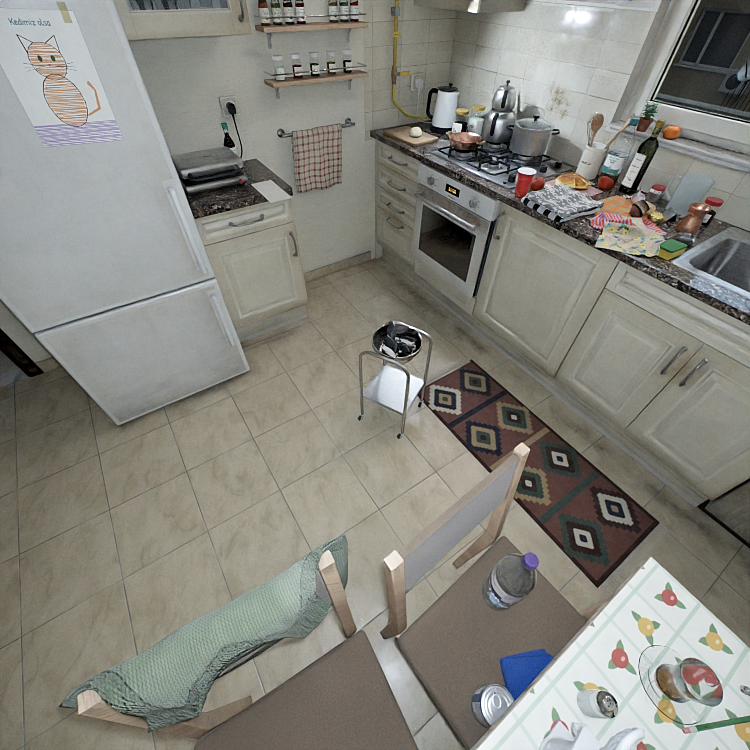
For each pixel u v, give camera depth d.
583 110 1.840
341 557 0.766
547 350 1.929
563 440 1.889
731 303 1.184
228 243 1.832
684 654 0.703
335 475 1.740
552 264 1.692
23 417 1.926
